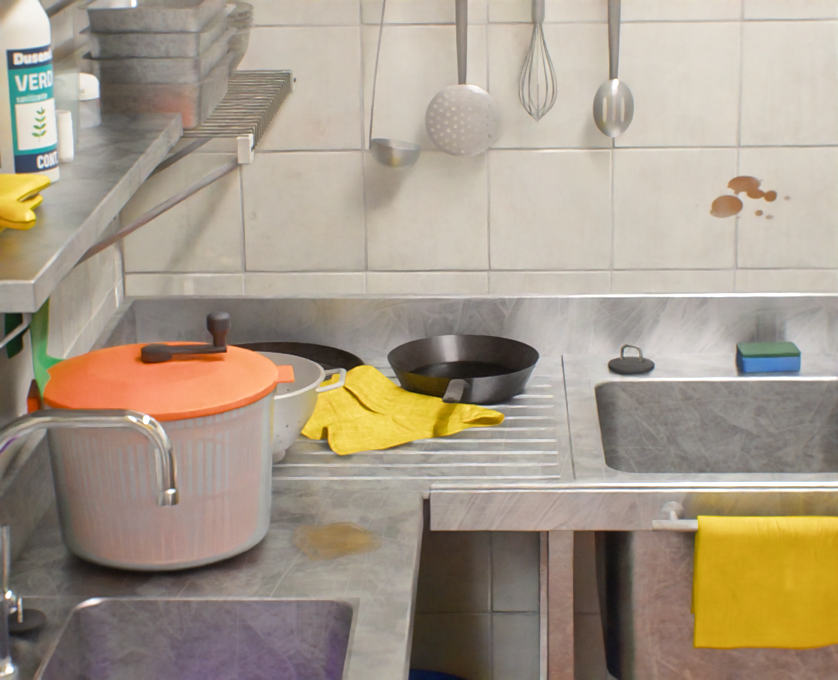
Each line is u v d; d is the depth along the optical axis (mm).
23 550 2544
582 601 3479
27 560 2512
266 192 3304
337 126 3269
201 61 2670
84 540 2500
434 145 3272
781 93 3228
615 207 3289
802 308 3298
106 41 2655
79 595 2404
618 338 3324
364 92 3253
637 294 3306
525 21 3212
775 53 3211
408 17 3217
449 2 3208
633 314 3312
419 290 3339
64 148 2272
